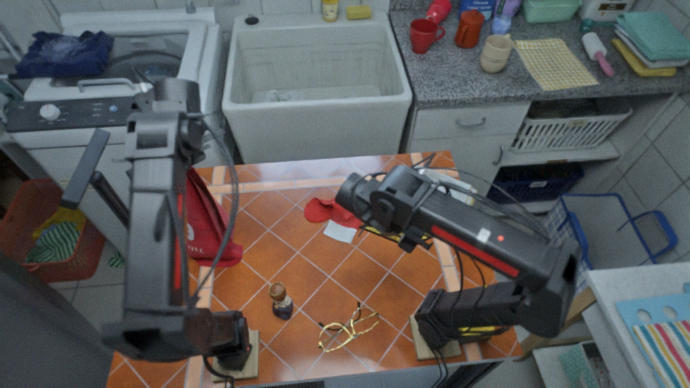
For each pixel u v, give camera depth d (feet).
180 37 4.608
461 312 2.154
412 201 1.768
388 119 4.394
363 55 5.468
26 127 3.659
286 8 5.186
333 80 5.749
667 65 4.336
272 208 3.492
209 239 2.926
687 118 4.570
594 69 4.533
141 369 2.666
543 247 1.638
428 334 2.496
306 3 5.160
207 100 4.028
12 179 7.097
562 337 5.485
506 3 4.972
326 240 3.298
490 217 1.734
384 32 5.140
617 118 5.052
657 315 3.258
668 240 4.936
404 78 4.390
